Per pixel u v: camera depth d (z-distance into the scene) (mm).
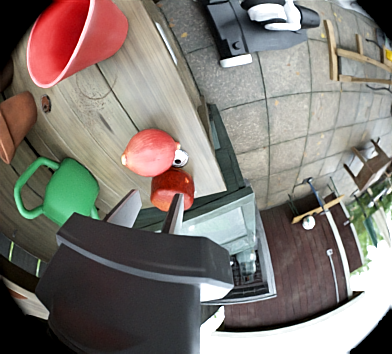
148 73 127
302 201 1974
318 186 1873
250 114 968
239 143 1185
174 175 234
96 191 271
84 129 167
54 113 120
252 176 1546
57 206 144
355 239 1181
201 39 540
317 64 539
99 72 107
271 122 1014
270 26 288
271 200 2039
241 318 1088
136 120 175
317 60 512
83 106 136
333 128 982
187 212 367
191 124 190
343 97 676
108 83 126
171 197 225
